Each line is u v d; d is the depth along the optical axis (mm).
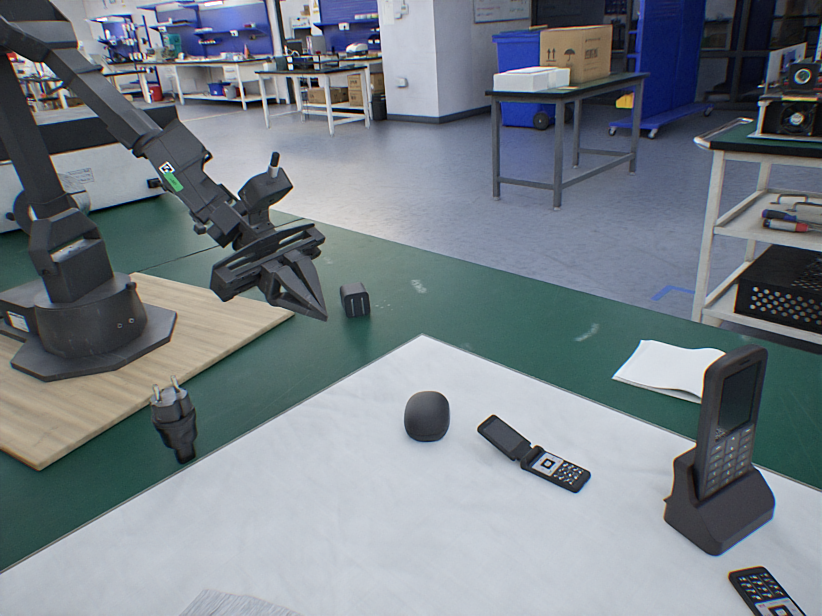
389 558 489
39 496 586
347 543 506
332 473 587
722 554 471
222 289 669
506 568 473
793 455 568
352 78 8581
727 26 8589
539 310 881
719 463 472
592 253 3220
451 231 3711
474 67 7813
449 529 513
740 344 757
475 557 484
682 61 6426
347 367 769
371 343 823
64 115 1572
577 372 723
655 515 512
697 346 759
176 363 788
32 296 892
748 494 491
